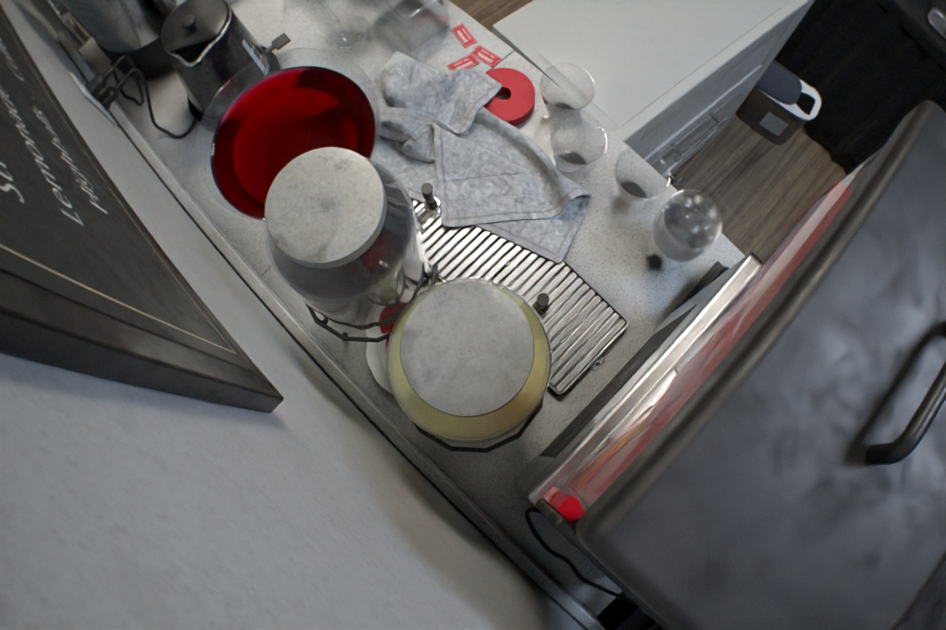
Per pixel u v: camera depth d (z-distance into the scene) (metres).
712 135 1.942
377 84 1.013
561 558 0.906
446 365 0.561
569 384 0.948
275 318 0.903
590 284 0.989
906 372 0.324
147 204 0.629
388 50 1.066
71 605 0.101
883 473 0.313
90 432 0.169
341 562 0.283
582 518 0.337
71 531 0.122
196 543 0.177
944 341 0.328
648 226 1.008
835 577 0.302
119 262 0.284
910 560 0.303
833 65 1.697
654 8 1.225
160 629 0.123
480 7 2.105
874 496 0.311
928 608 0.460
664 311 0.983
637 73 1.183
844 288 0.333
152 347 0.238
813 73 1.786
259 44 0.982
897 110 1.603
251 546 0.212
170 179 0.934
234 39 0.873
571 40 1.192
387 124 0.993
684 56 1.200
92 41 1.082
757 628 0.297
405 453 0.861
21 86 0.335
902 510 0.309
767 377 0.323
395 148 1.025
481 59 1.062
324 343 0.968
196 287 0.531
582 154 1.030
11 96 0.290
